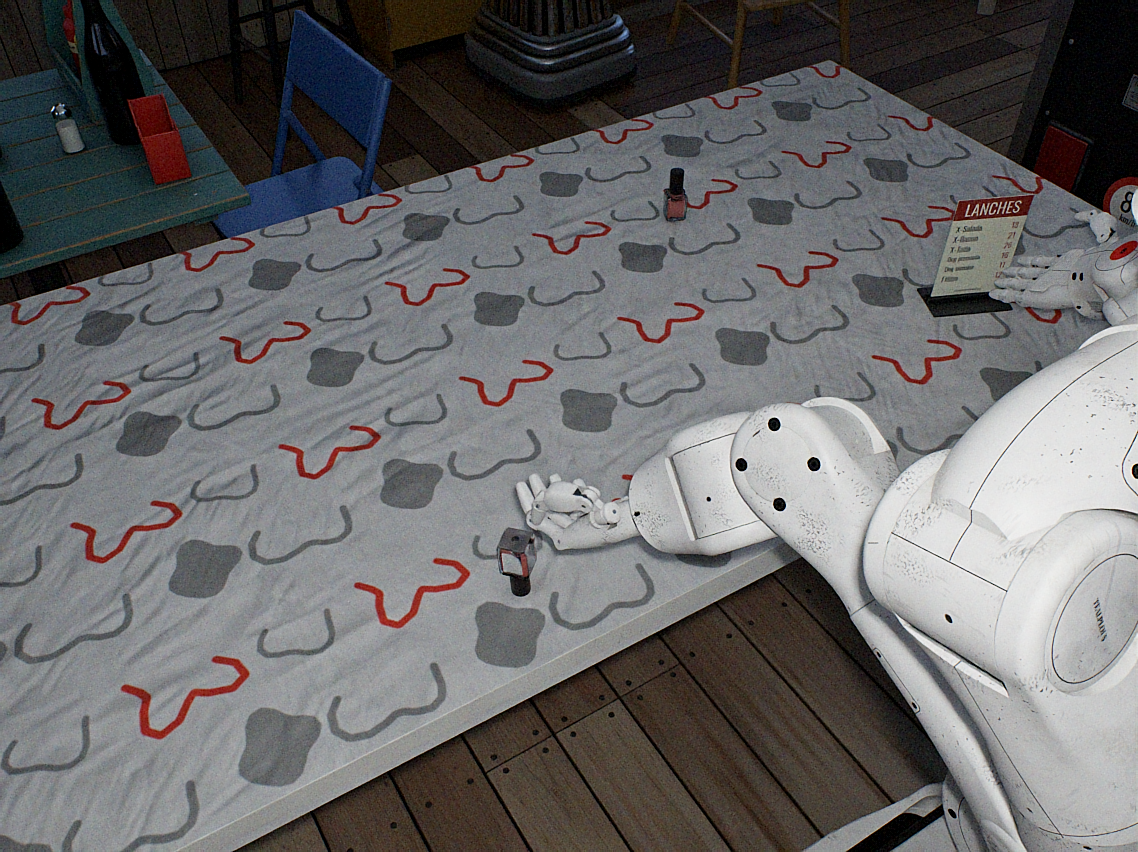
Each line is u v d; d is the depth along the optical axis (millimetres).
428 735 970
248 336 1373
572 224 1563
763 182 1647
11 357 1346
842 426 731
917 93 3612
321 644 1019
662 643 1967
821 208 1589
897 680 689
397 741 948
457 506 1150
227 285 1457
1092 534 446
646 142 1744
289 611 1048
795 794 1745
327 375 1314
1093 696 472
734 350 1343
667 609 1063
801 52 3868
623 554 1098
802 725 1839
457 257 1502
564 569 1084
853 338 1358
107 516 1144
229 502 1157
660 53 3869
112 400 1283
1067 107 2071
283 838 1698
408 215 1586
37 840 878
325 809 1734
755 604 2031
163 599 1061
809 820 1719
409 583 1073
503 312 1406
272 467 1196
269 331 1381
